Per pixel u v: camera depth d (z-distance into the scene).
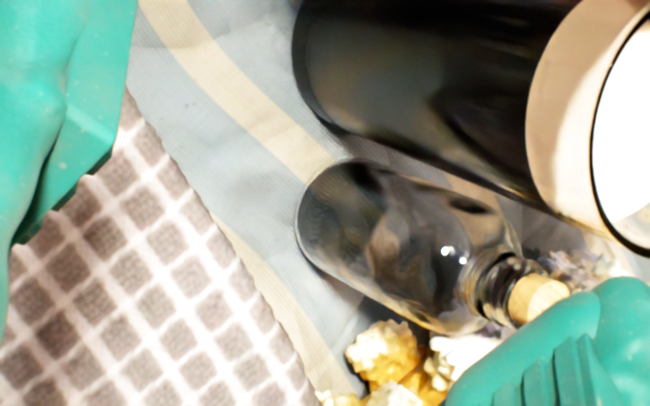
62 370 0.302
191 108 0.382
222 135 0.390
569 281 0.405
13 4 0.109
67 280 0.301
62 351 0.302
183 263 0.315
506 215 0.459
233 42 0.384
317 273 0.422
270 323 0.331
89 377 0.307
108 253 0.306
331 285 0.426
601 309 0.154
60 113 0.102
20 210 0.094
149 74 0.372
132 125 0.304
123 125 0.303
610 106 0.318
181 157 0.384
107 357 0.308
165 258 0.312
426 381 0.418
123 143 0.303
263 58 0.391
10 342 0.296
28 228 0.110
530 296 0.335
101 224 0.303
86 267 0.303
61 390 0.304
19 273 0.295
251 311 0.327
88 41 0.111
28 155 0.097
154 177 0.309
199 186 0.390
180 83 0.378
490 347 0.380
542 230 0.471
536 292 0.334
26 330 0.297
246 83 0.390
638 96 0.322
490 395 0.159
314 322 0.426
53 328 0.299
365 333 0.430
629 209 0.330
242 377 0.331
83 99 0.105
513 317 0.342
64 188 0.107
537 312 0.336
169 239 0.312
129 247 0.308
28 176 0.096
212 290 0.320
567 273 0.405
